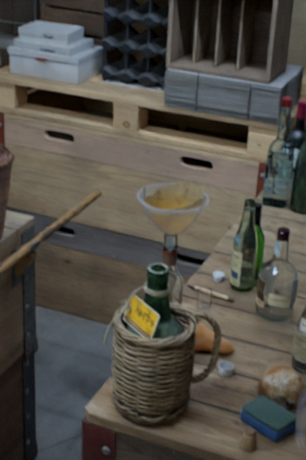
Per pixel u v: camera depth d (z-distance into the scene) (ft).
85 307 11.948
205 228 10.710
